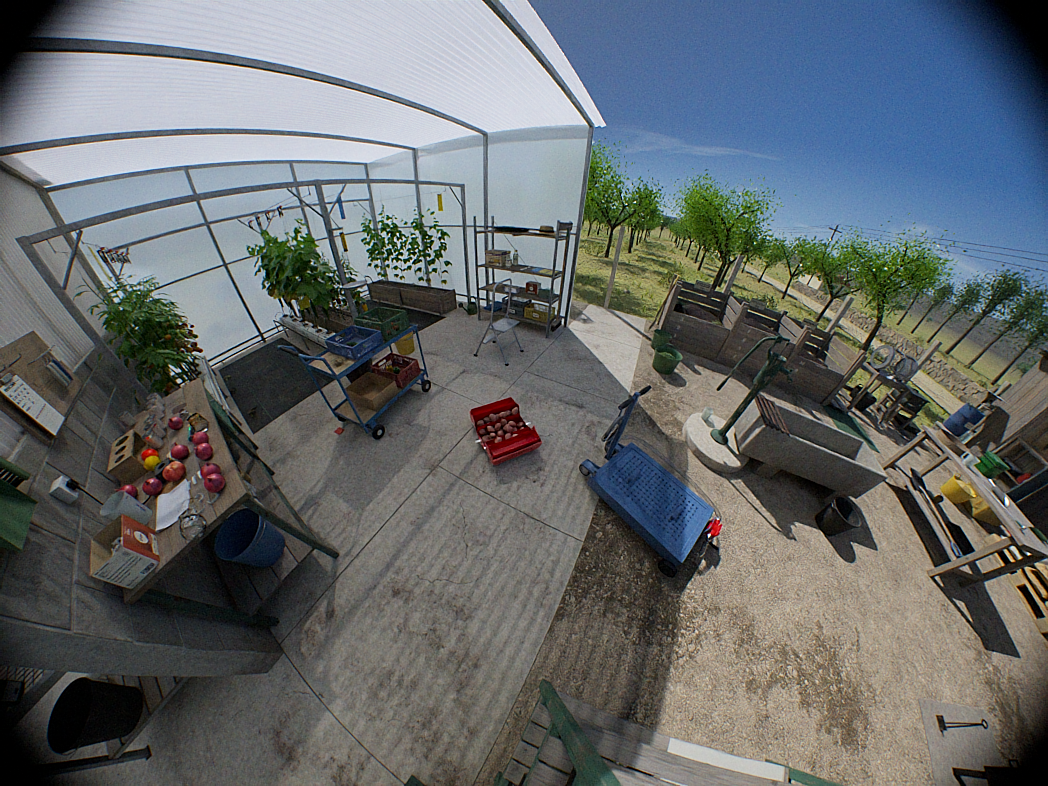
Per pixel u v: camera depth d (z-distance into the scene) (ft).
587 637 3.412
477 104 5.992
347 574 3.819
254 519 3.168
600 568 4.364
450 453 6.364
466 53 3.373
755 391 5.430
